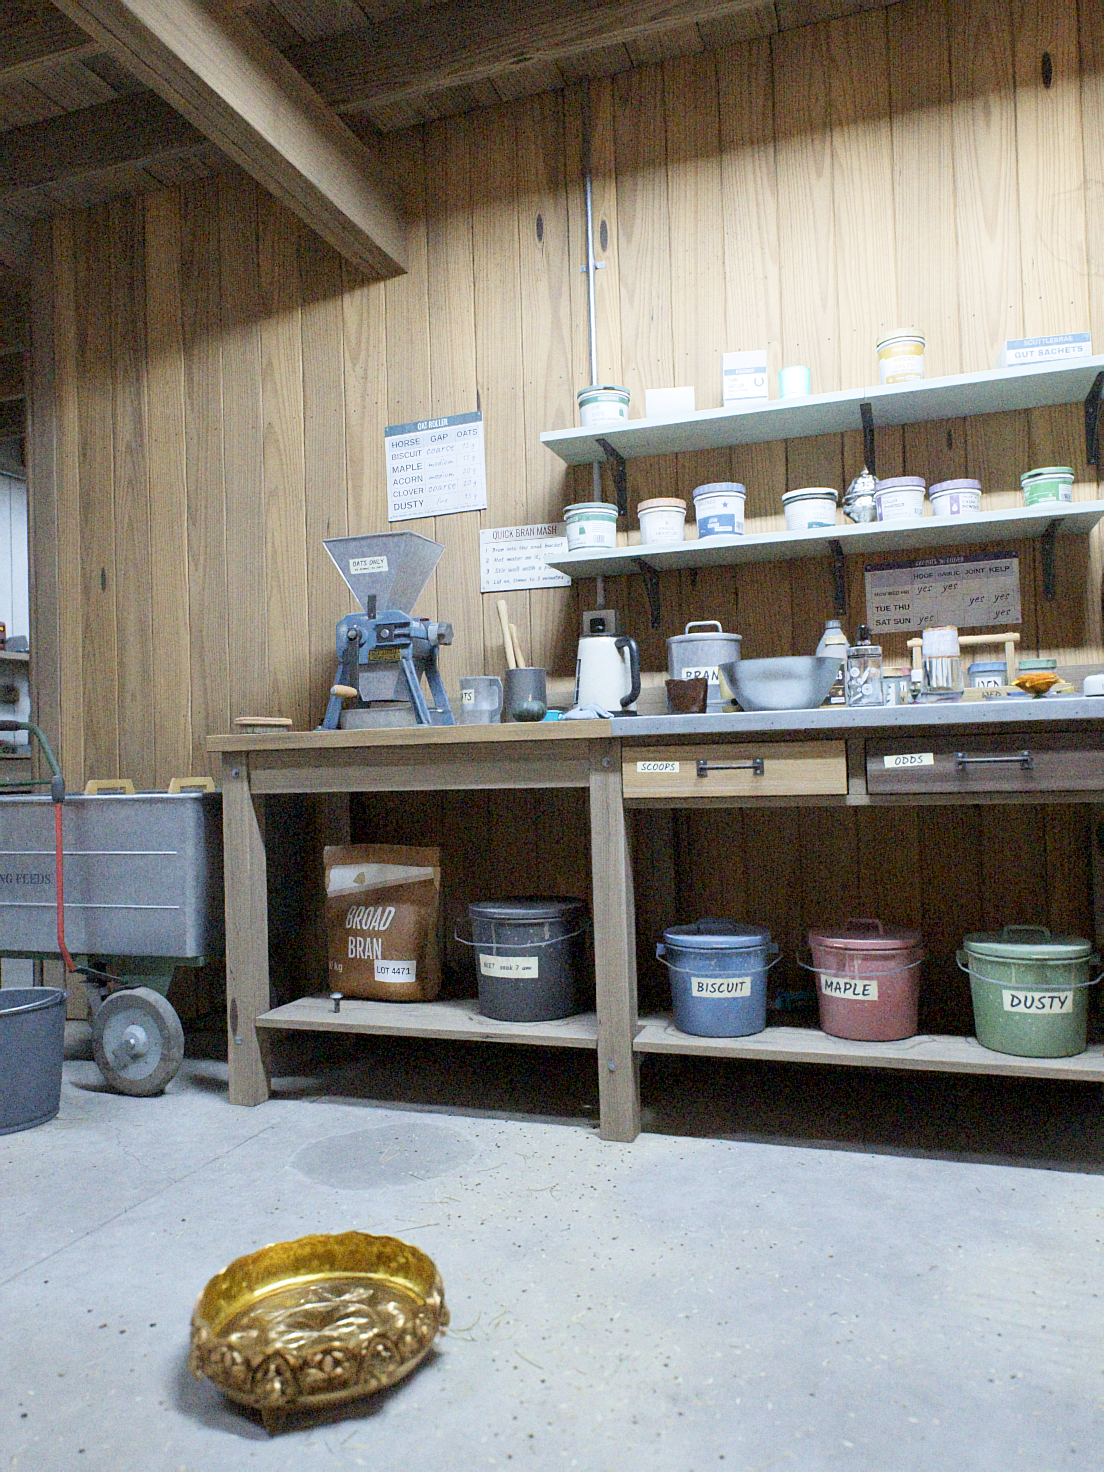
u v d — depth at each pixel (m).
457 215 2.896
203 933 2.505
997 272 2.436
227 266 3.145
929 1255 1.607
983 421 2.442
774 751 2.020
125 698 3.248
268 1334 1.386
